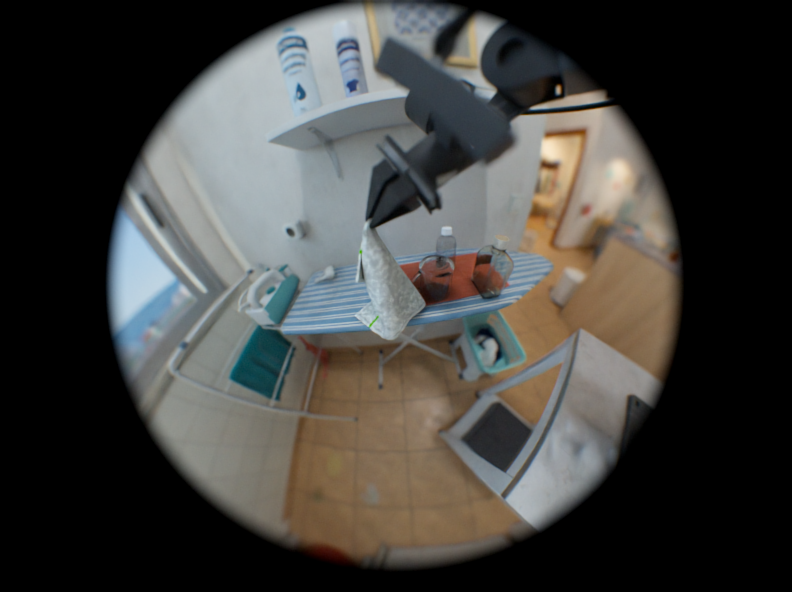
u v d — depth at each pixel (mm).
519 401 636
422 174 123
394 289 270
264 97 175
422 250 583
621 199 963
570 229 1531
